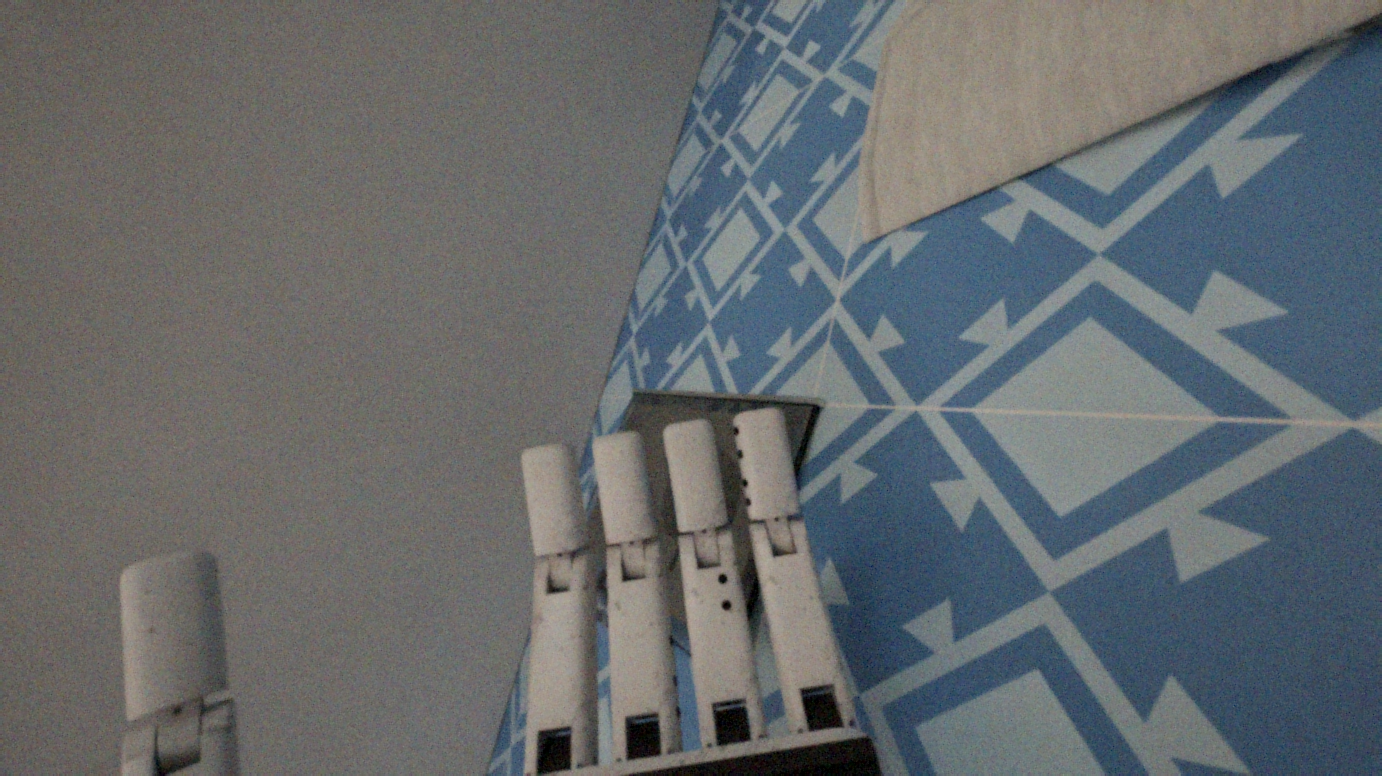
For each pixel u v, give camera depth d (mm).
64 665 264
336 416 327
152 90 279
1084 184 172
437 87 356
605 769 105
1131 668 127
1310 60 136
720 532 144
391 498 344
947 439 182
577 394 416
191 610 105
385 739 344
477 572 375
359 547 334
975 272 193
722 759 101
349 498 331
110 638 273
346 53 327
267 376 307
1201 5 149
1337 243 122
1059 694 136
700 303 346
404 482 348
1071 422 153
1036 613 146
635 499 141
